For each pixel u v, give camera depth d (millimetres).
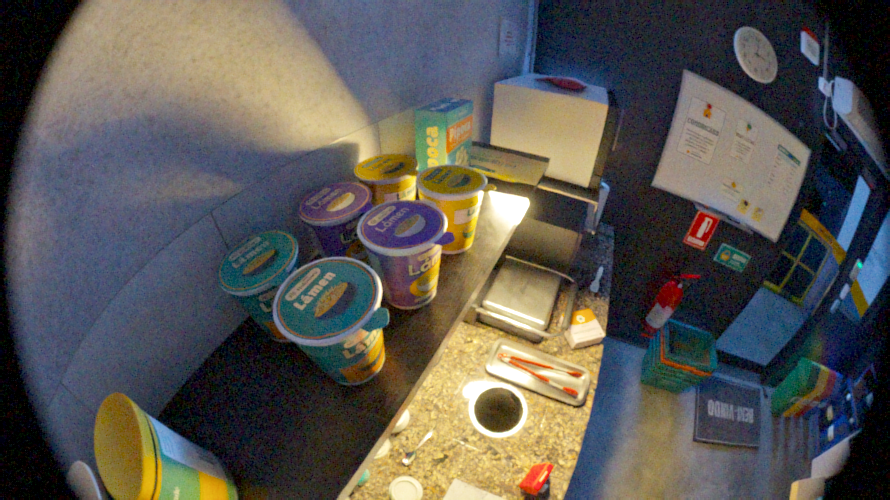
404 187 403
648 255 1432
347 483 194
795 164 633
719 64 695
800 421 788
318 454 211
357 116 401
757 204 901
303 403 248
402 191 405
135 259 167
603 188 1271
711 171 990
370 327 206
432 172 396
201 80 178
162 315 206
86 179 91
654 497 1001
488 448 666
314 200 340
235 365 269
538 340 894
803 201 678
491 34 700
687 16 649
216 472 152
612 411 1498
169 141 174
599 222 1467
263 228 319
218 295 277
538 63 1146
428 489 579
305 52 274
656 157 1128
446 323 332
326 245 336
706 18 592
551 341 924
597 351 885
